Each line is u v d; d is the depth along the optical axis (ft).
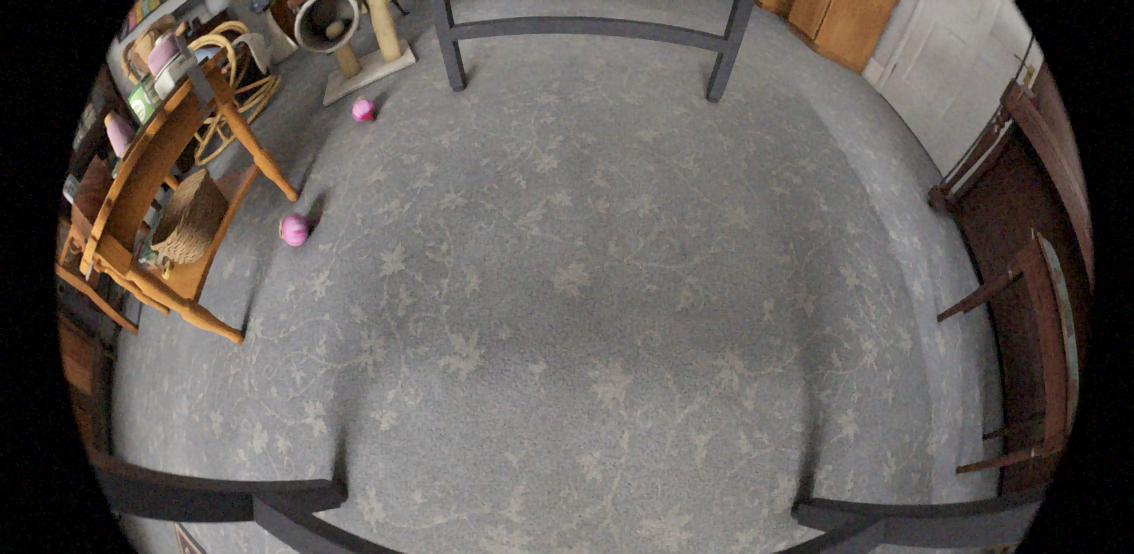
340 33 2.457
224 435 1.166
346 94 2.947
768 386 1.532
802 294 1.795
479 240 1.932
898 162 2.756
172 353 1.338
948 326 1.640
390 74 3.114
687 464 1.362
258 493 0.599
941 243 2.129
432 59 3.221
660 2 4.665
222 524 0.782
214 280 1.750
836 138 2.732
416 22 4.211
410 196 2.106
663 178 2.200
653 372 1.584
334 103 2.905
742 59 3.459
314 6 2.136
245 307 1.655
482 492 1.288
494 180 2.164
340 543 0.583
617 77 2.886
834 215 2.139
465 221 1.998
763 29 4.570
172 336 1.418
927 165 2.952
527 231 1.965
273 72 4.332
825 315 1.725
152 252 0.988
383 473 1.282
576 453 1.397
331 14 2.413
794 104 2.971
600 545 1.176
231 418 1.244
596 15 3.952
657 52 3.277
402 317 1.690
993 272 1.517
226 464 1.063
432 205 2.063
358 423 1.393
